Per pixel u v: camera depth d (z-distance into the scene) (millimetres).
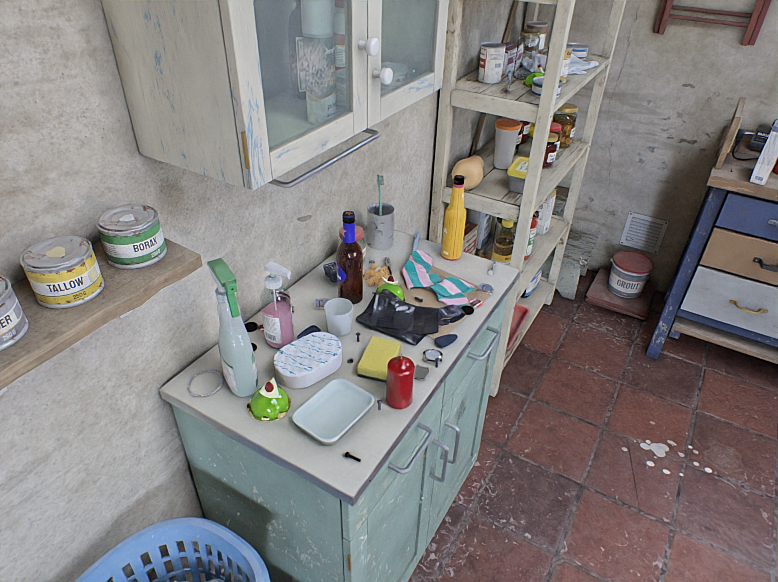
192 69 733
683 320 2395
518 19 2146
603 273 2944
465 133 2052
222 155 787
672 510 1885
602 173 2761
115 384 997
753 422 2207
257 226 1197
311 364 1090
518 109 1637
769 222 1963
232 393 1078
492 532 1804
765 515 1879
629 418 2207
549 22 2491
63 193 800
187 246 1040
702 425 2188
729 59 2269
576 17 2476
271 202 1211
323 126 888
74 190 813
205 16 677
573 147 2246
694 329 2348
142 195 918
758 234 2004
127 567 1187
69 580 1053
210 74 721
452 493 1722
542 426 2163
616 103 2568
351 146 1415
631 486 1956
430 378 1125
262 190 1173
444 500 1690
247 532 1263
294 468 956
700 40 2286
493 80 1783
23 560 946
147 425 1101
